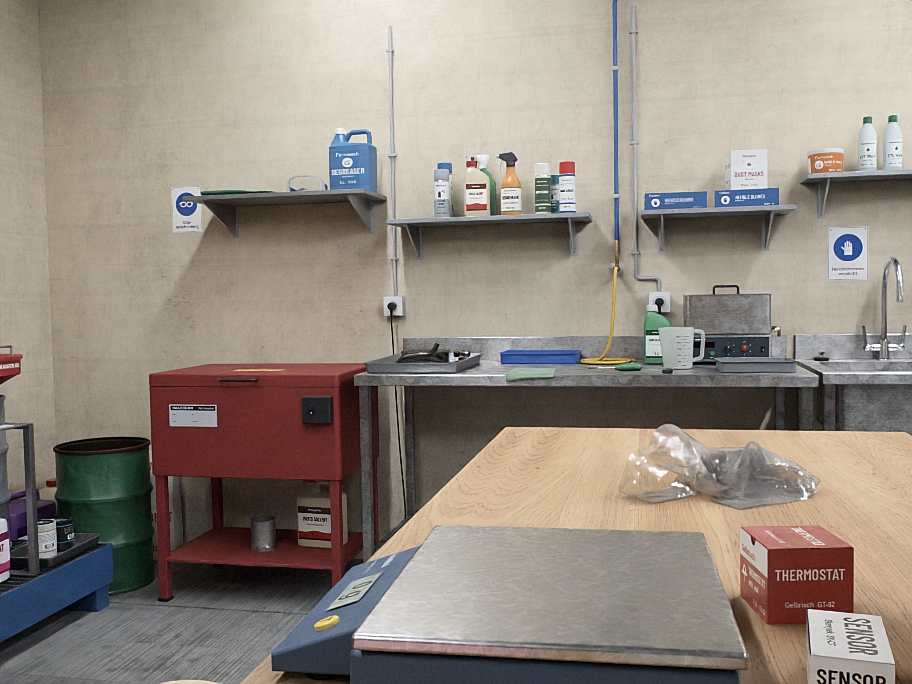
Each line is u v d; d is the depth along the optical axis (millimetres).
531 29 3774
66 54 4230
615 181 3705
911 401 3047
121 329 4247
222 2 4054
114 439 3945
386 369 3312
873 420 3075
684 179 3678
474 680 616
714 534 1060
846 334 3569
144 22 4138
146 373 4233
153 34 4132
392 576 784
